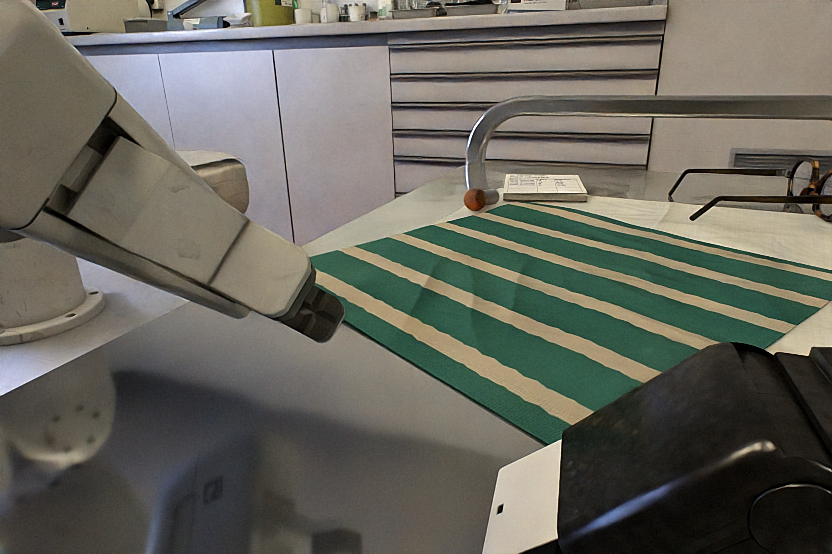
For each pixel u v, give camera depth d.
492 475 0.212
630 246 0.448
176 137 2.488
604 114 0.716
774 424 0.140
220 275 0.131
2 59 0.089
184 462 0.224
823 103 0.621
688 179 0.683
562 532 0.155
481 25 1.839
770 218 0.516
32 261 0.505
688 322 0.322
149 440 0.238
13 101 0.094
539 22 1.774
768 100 0.640
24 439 0.241
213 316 0.351
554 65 1.829
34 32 0.091
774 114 0.642
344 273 0.410
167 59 2.362
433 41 1.950
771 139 1.691
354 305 0.357
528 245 0.458
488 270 0.408
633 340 0.304
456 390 0.267
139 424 0.248
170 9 2.944
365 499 0.203
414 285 0.385
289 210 2.405
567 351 0.293
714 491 0.133
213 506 0.201
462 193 0.646
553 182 0.643
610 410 0.185
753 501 0.129
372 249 0.460
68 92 0.103
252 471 0.218
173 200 0.125
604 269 0.403
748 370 0.164
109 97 0.114
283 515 0.196
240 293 0.130
